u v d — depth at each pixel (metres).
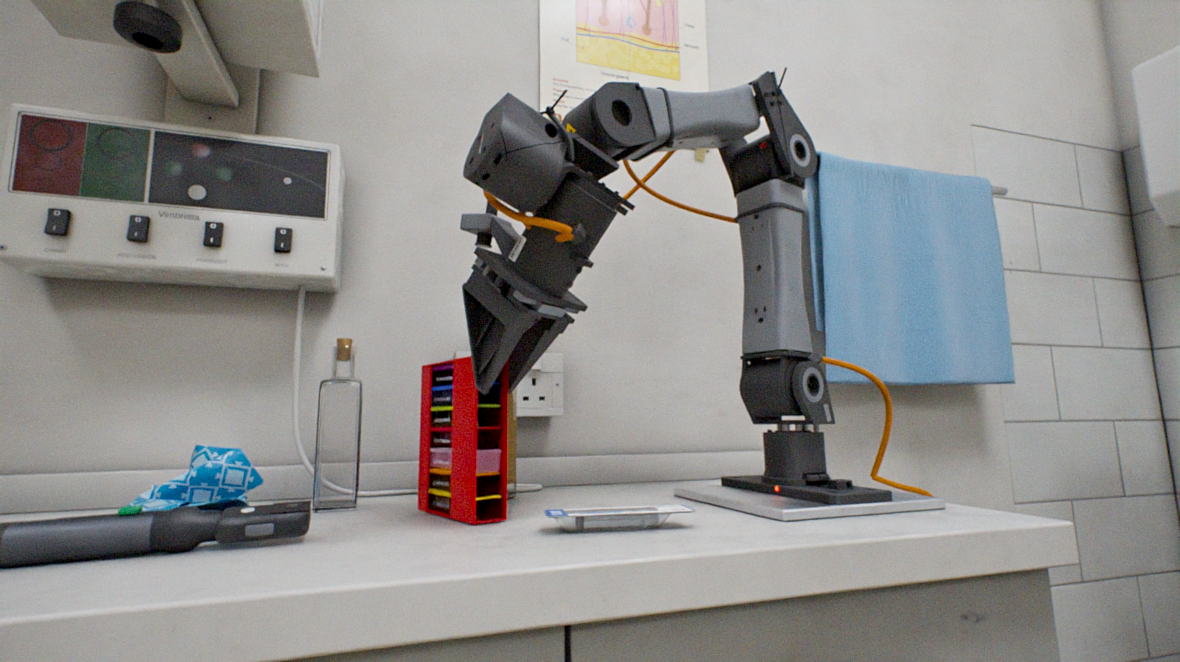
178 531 0.408
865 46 1.117
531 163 0.444
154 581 0.340
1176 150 1.114
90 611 0.290
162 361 0.691
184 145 0.652
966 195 1.034
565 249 0.485
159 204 0.637
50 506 0.628
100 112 0.709
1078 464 1.131
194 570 0.364
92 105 0.707
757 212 0.652
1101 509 1.132
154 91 0.730
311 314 0.748
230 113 0.740
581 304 0.538
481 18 0.880
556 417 0.828
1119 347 1.217
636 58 0.951
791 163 0.633
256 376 0.719
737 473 0.885
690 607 0.384
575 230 0.472
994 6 1.248
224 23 0.624
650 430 0.869
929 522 0.501
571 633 0.383
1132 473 1.173
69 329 0.668
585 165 0.510
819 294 0.938
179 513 0.414
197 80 0.683
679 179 0.947
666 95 0.541
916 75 1.148
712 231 0.952
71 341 0.667
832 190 0.940
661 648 0.400
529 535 0.460
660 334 0.897
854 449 0.977
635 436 0.860
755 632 0.423
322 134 0.784
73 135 0.621
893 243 0.984
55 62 0.702
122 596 0.312
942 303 0.966
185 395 0.693
